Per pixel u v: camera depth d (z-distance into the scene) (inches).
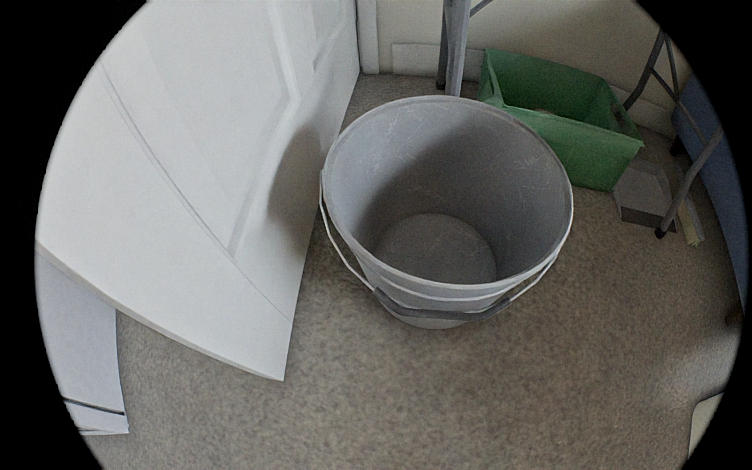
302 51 17.45
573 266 23.72
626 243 24.63
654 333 20.54
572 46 27.40
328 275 23.83
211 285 11.64
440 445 18.22
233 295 13.53
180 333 9.46
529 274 12.04
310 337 21.72
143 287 7.53
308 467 17.52
